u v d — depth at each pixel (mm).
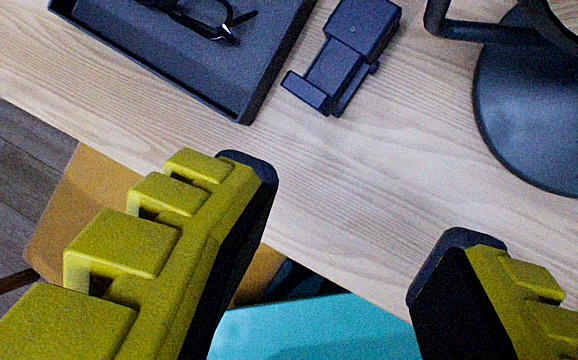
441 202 285
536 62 251
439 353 68
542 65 250
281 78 313
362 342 455
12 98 386
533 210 269
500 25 192
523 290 65
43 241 731
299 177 312
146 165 348
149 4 314
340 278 306
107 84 357
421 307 78
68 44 367
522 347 55
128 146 353
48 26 372
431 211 287
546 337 57
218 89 324
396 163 292
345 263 305
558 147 250
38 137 1313
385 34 260
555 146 251
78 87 365
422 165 287
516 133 258
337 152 304
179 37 332
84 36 362
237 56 318
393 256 295
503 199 274
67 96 369
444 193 284
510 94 257
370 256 299
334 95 274
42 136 1308
